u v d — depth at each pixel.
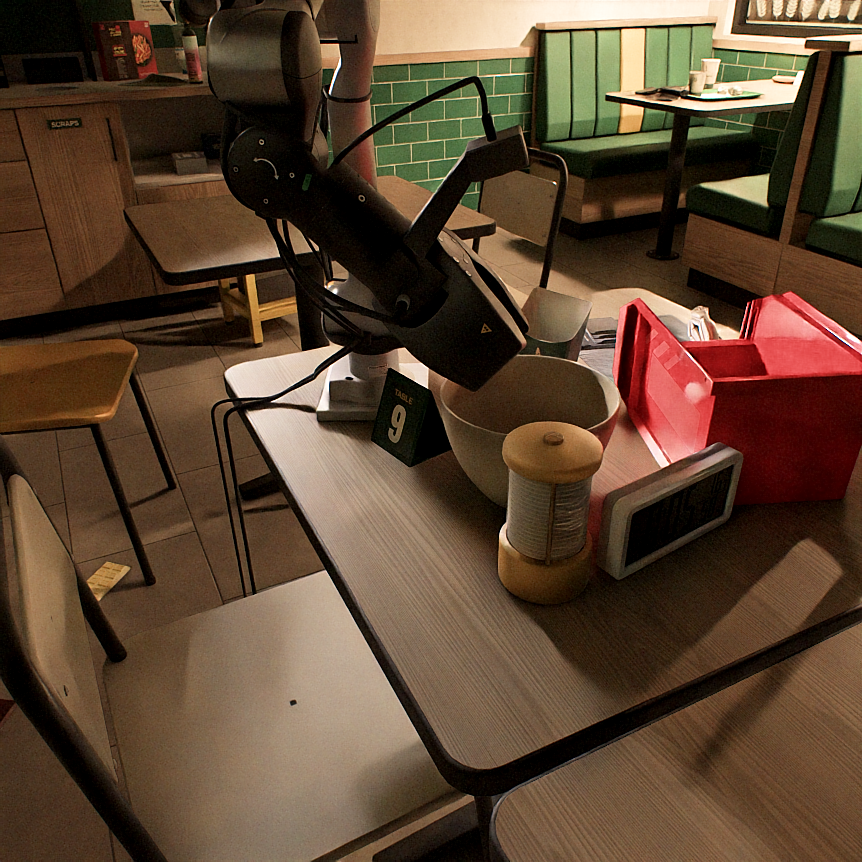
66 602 0.832
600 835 0.496
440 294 0.622
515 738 0.560
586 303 1.002
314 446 0.920
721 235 3.277
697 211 3.368
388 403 0.903
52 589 0.798
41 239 2.965
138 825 0.670
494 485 0.754
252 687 0.981
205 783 0.859
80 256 3.054
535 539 0.657
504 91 4.173
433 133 4.102
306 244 1.640
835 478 0.795
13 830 1.300
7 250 2.931
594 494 0.826
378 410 0.918
